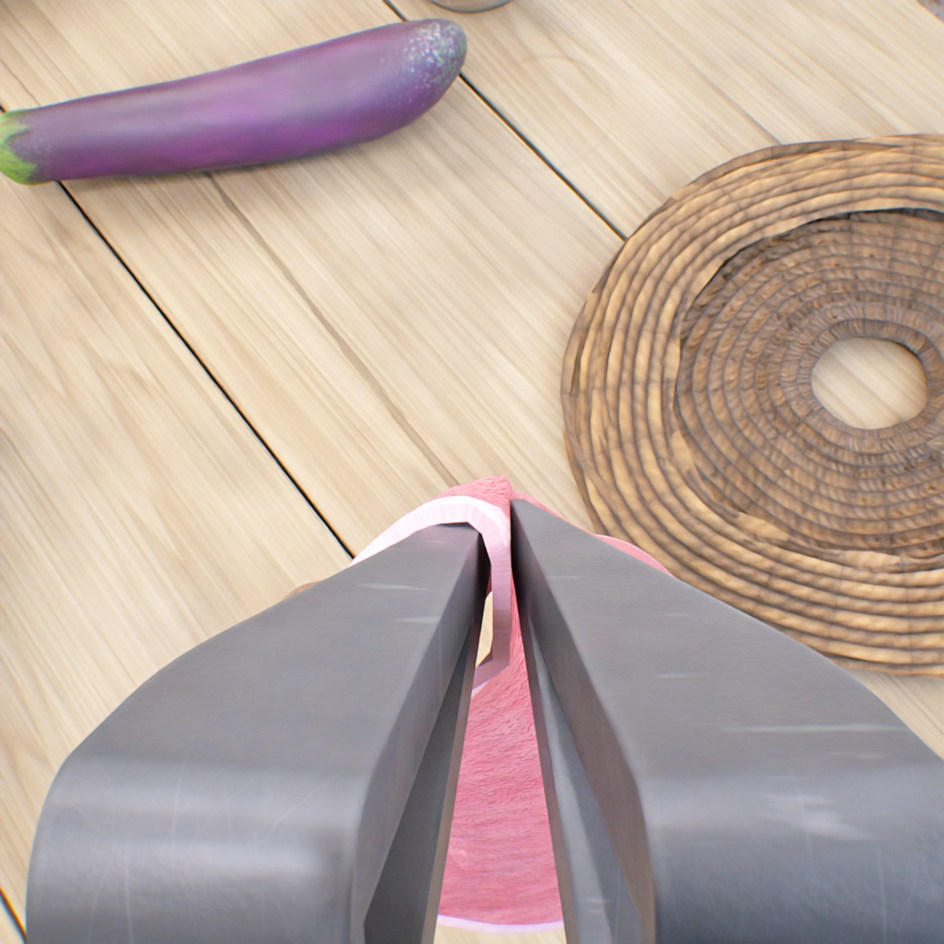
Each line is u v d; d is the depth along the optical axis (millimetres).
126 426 499
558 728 119
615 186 514
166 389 503
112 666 462
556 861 117
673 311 472
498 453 476
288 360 502
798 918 69
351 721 81
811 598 423
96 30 579
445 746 118
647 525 443
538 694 125
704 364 475
